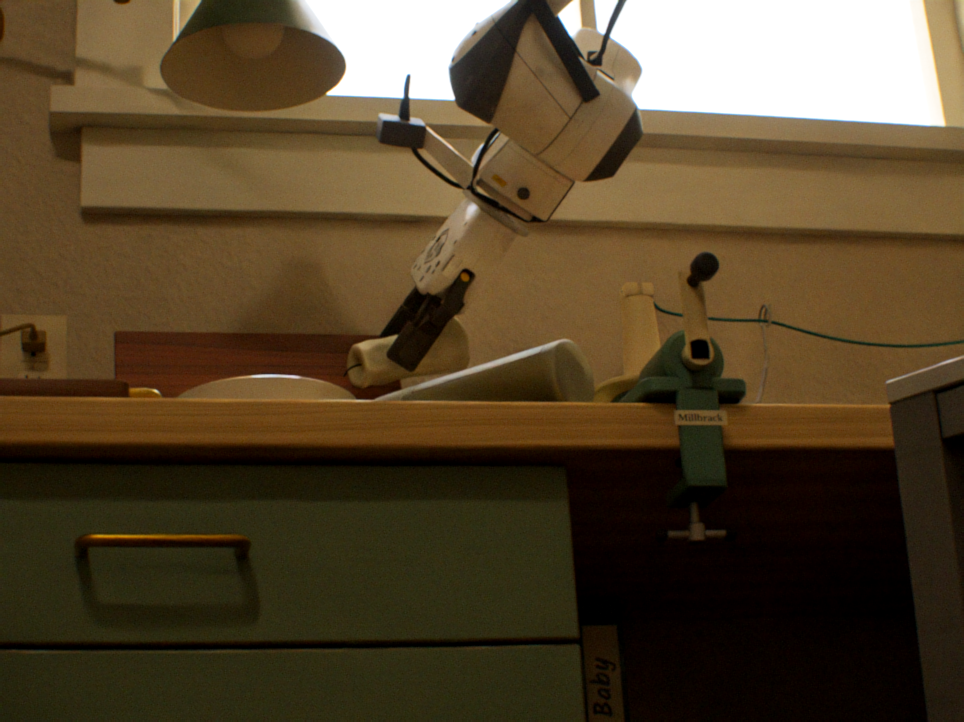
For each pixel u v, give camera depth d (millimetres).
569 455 1380
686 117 2150
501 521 1361
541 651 1335
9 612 1264
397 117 1805
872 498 1553
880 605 1972
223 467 1331
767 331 2135
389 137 1782
